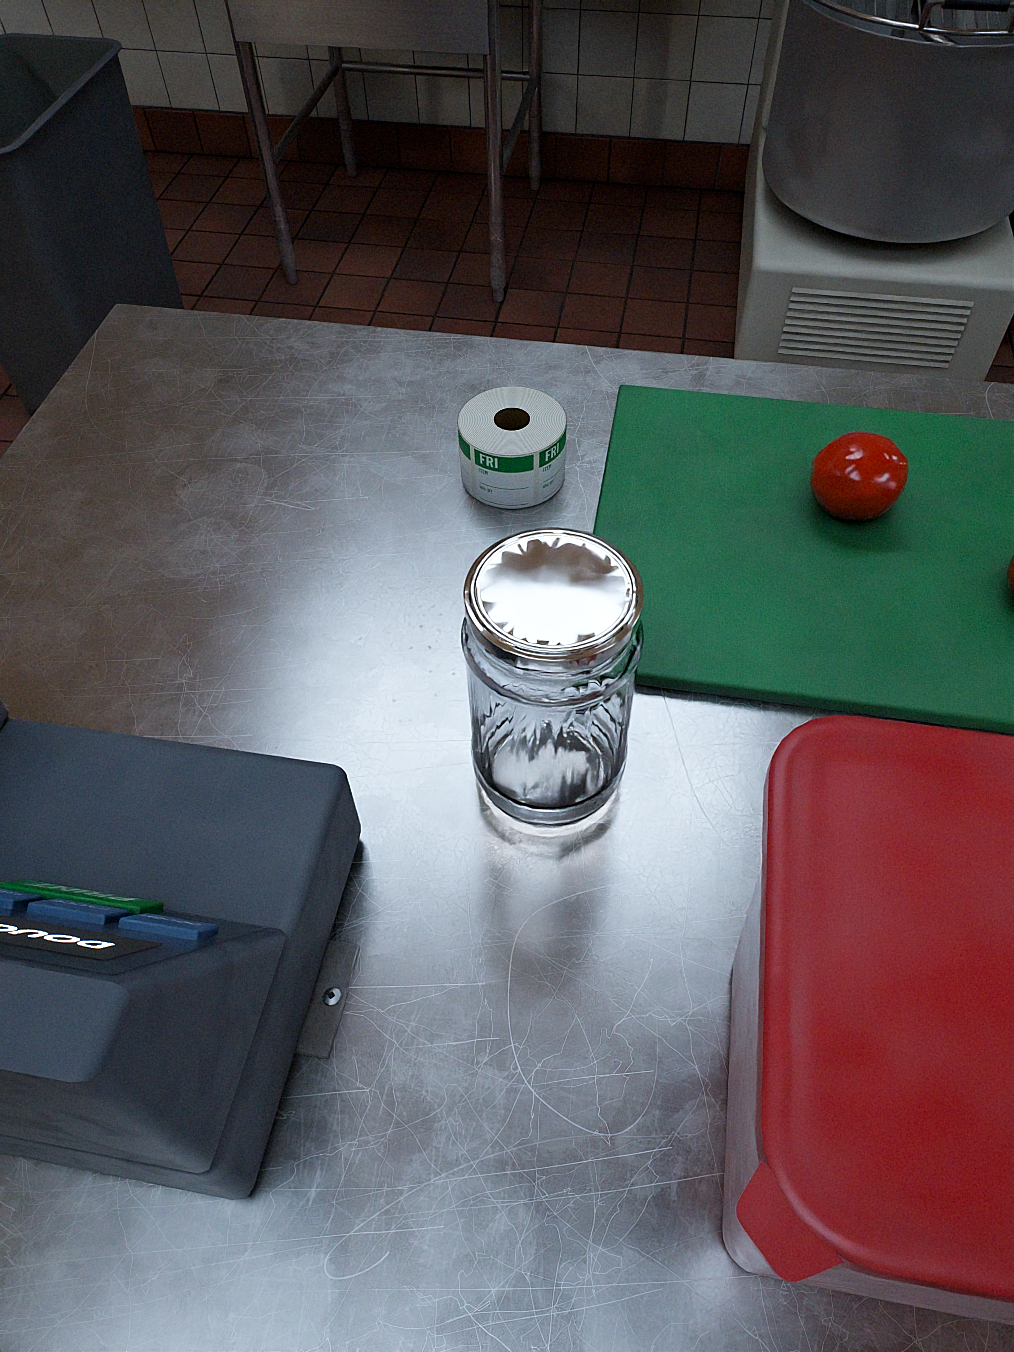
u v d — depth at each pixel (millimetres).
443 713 615
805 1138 288
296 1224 444
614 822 566
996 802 356
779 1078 296
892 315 2007
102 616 669
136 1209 449
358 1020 500
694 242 2682
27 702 626
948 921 328
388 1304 425
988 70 1657
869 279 1959
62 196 1895
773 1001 311
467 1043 492
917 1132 289
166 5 2711
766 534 689
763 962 322
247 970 397
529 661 437
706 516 701
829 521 696
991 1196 278
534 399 723
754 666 618
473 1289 428
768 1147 285
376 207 2819
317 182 2916
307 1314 423
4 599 680
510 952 520
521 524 717
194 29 2748
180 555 704
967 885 336
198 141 2996
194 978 345
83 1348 417
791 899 331
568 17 2562
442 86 2753
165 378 832
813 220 1966
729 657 622
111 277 2106
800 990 315
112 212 2073
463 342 857
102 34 2806
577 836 561
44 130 1812
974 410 789
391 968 516
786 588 657
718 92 2641
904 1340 414
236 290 2567
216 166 2986
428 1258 435
